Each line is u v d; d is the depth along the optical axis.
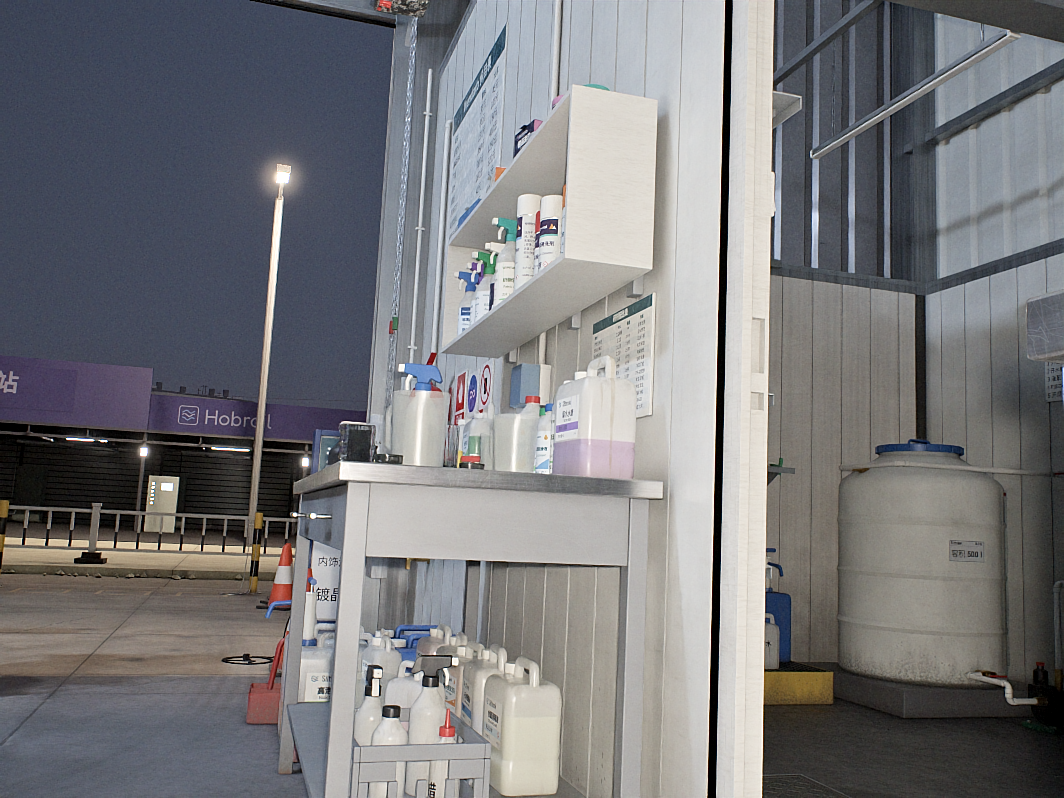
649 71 2.175
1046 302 0.439
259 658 5.088
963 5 2.558
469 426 2.801
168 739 3.214
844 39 6.012
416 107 4.880
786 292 5.389
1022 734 4.014
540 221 2.282
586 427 1.894
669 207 2.003
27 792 2.555
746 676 1.641
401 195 4.610
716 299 1.765
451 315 3.134
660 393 1.967
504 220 2.627
